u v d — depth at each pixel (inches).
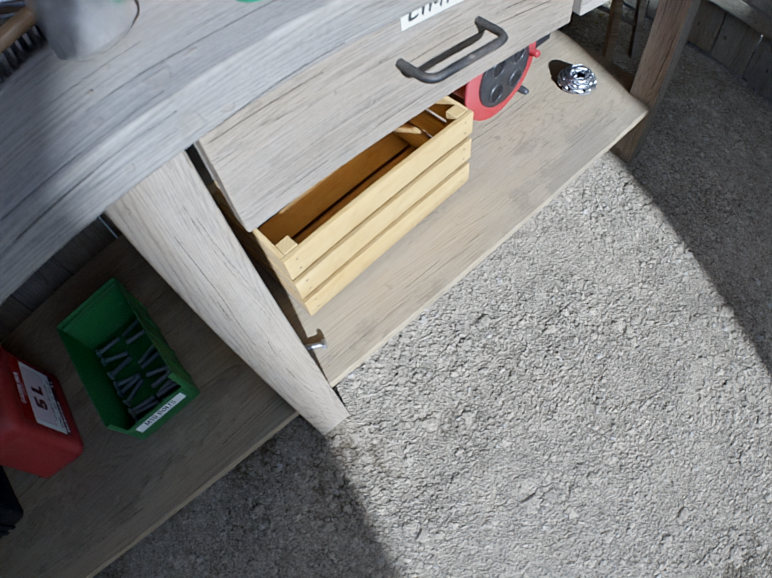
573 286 44.74
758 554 31.74
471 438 39.69
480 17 17.19
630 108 42.67
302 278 30.98
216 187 18.40
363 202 30.28
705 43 56.86
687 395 39.21
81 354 32.71
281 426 32.97
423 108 19.34
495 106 40.29
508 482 37.83
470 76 19.85
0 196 9.24
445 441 39.77
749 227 45.94
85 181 9.64
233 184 15.33
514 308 44.30
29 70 11.58
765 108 53.79
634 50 56.95
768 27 45.38
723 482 35.32
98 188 10.03
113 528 29.76
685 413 38.54
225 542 37.10
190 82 10.01
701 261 44.71
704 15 53.68
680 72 56.98
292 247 28.73
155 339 31.82
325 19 11.13
